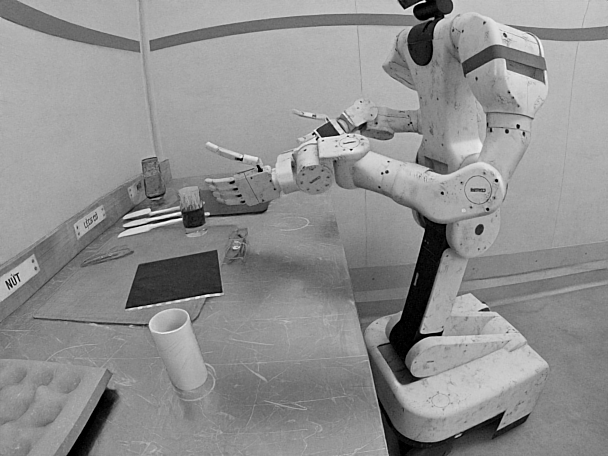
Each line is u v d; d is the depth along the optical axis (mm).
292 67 1360
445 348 937
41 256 614
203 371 379
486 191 525
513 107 478
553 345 1428
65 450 256
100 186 1028
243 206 977
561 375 1242
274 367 401
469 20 495
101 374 348
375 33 1299
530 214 1631
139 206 1098
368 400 342
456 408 836
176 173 1533
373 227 1652
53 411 306
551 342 1451
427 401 876
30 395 313
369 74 1373
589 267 1781
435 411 839
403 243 1688
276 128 1464
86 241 802
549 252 1719
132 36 1183
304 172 704
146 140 1391
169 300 543
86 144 936
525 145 501
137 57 1250
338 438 299
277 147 1497
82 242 782
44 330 466
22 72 644
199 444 295
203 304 537
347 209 1615
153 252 732
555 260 1742
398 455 1066
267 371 395
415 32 696
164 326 374
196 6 1232
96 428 301
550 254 1725
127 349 434
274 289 568
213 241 764
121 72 1129
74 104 854
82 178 920
